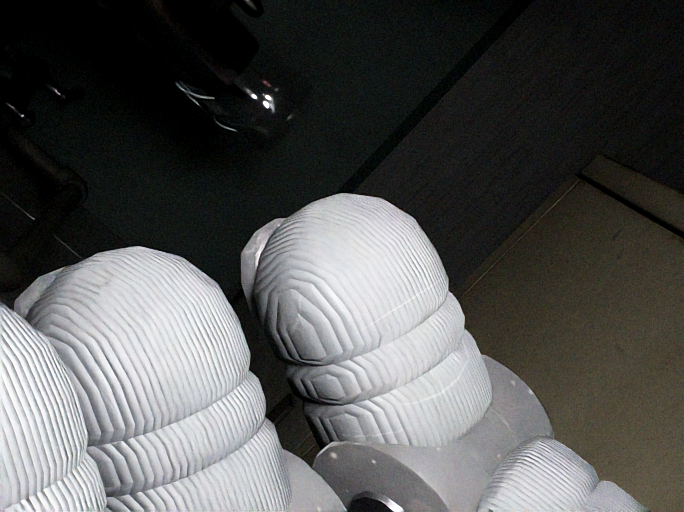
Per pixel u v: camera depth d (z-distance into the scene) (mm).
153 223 1123
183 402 60
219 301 64
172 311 60
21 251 808
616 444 354
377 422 71
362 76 1090
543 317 464
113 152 1095
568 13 1088
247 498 63
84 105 1077
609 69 1111
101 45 1059
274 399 721
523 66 1102
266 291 72
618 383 379
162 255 64
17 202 962
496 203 1148
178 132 1093
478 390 73
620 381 379
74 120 1081
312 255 69
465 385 72
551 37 1094
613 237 464
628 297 417
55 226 924
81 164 1096
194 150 1101
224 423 62
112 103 1078
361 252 68
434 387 70
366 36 1077
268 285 72
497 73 1102
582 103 1120
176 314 60
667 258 414
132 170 1102
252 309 76
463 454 72
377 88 1095
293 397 690
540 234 532
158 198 1114
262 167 1113
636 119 1131
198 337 61
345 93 1094
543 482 71
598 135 1133
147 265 62
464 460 71
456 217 1150
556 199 548
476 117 1115
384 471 71
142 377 59
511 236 562
